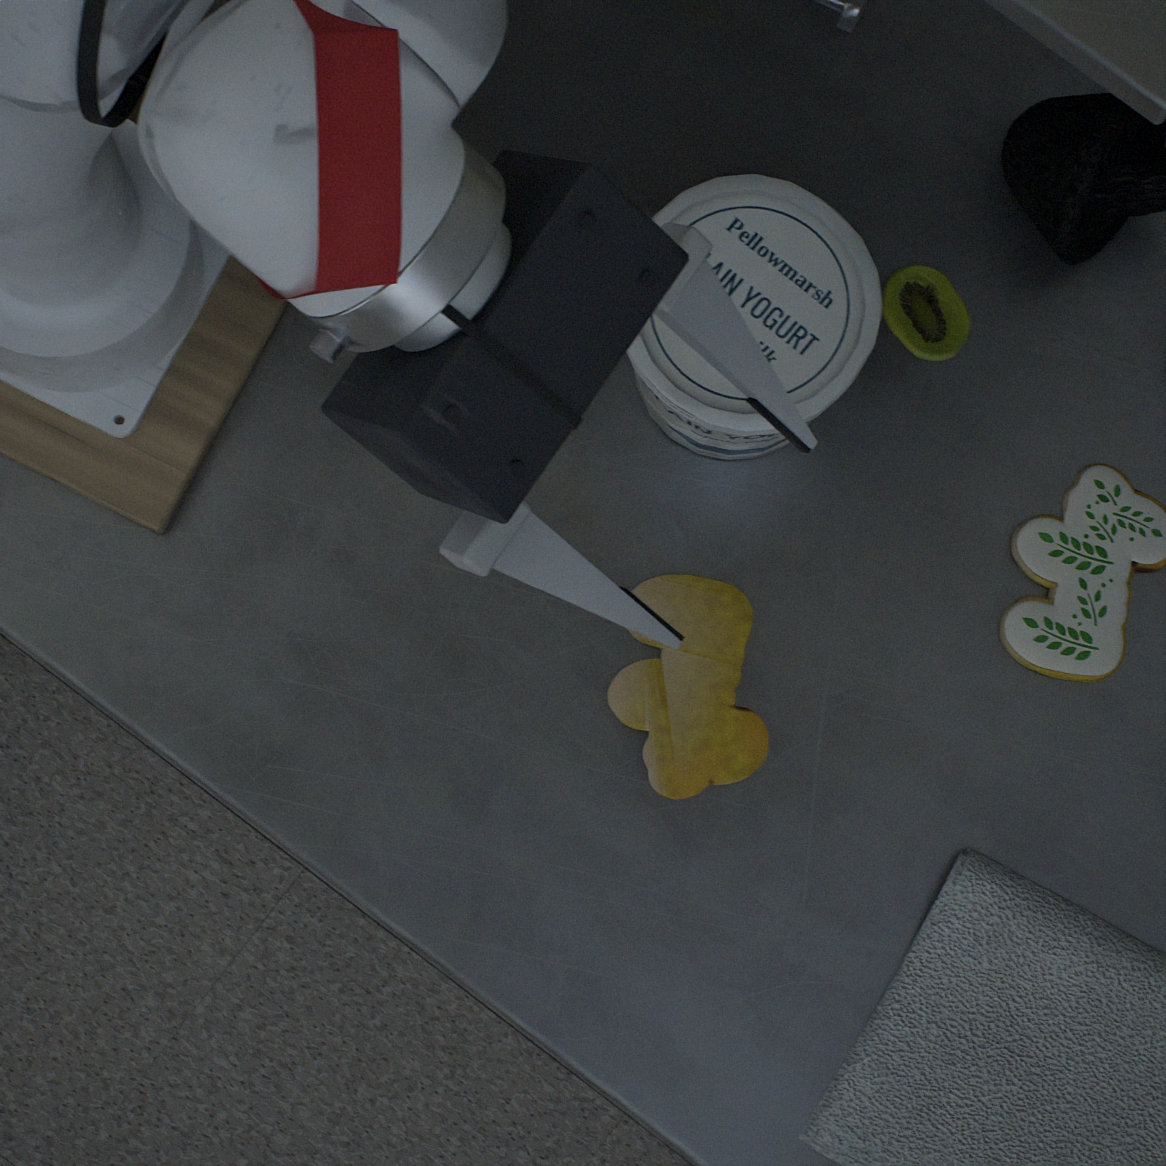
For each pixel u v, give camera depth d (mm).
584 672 1543
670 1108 1509
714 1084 1512
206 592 1544
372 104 987
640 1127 2396
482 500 1049
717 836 1532
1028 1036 1515
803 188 1588
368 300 1016
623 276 1060
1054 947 1514
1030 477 1567
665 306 1096
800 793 1537
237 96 976
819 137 1593
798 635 1550
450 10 995
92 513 1549
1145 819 1540
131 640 1539
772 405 1135
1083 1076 1512
